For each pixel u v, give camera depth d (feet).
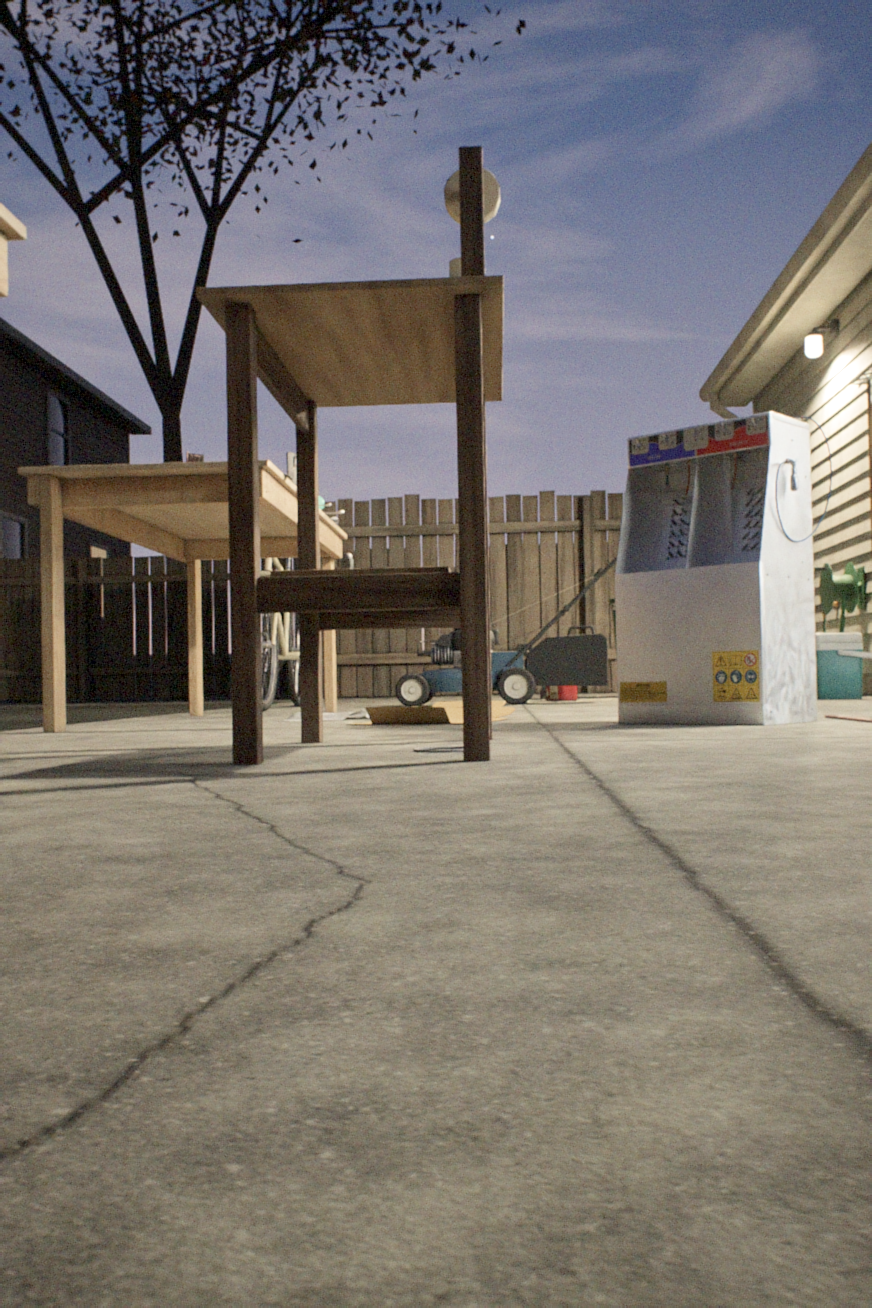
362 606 6.435
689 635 10.618
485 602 6.352
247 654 6.426
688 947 1.879
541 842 3.127
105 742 9.453
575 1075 1.283
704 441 10.810
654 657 10.866
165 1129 1.150
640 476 11.526
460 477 6.373
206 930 2.085
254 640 6.425
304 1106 1.205
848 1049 1.353
